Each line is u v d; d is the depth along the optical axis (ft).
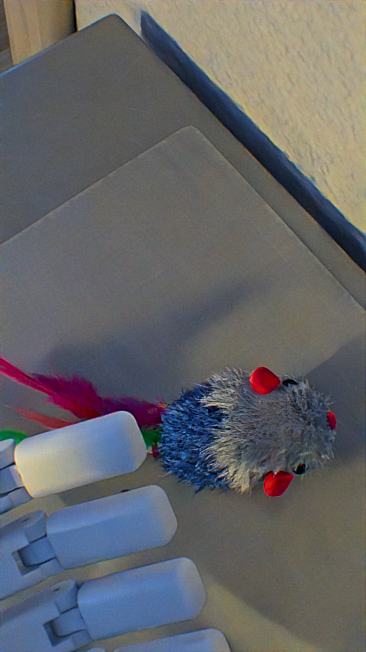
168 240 1.607
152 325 1.549
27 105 1.707
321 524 1.433
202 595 1.060
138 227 1.615
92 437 1.022
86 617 1.070
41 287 1.572
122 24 1.776
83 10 1.992
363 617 1.384
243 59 1.645
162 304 1.563
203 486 1.410
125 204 1.631
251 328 1.549
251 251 1.601
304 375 1.519
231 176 1.654
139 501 1.031
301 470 1.404
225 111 1.771
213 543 1.421
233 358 1.530
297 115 1.607
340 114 1.519
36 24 2.043
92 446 1.023
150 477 1.456
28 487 1.049
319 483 1.455
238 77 1.683
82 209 1.627
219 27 1.651
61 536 1.054
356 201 1.602
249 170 1.662
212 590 1.395
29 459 1.042
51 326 1.547
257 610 1.386
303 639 1.372
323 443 1.419
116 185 1.645
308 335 1.546
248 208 1.631
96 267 1.587
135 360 1.526
